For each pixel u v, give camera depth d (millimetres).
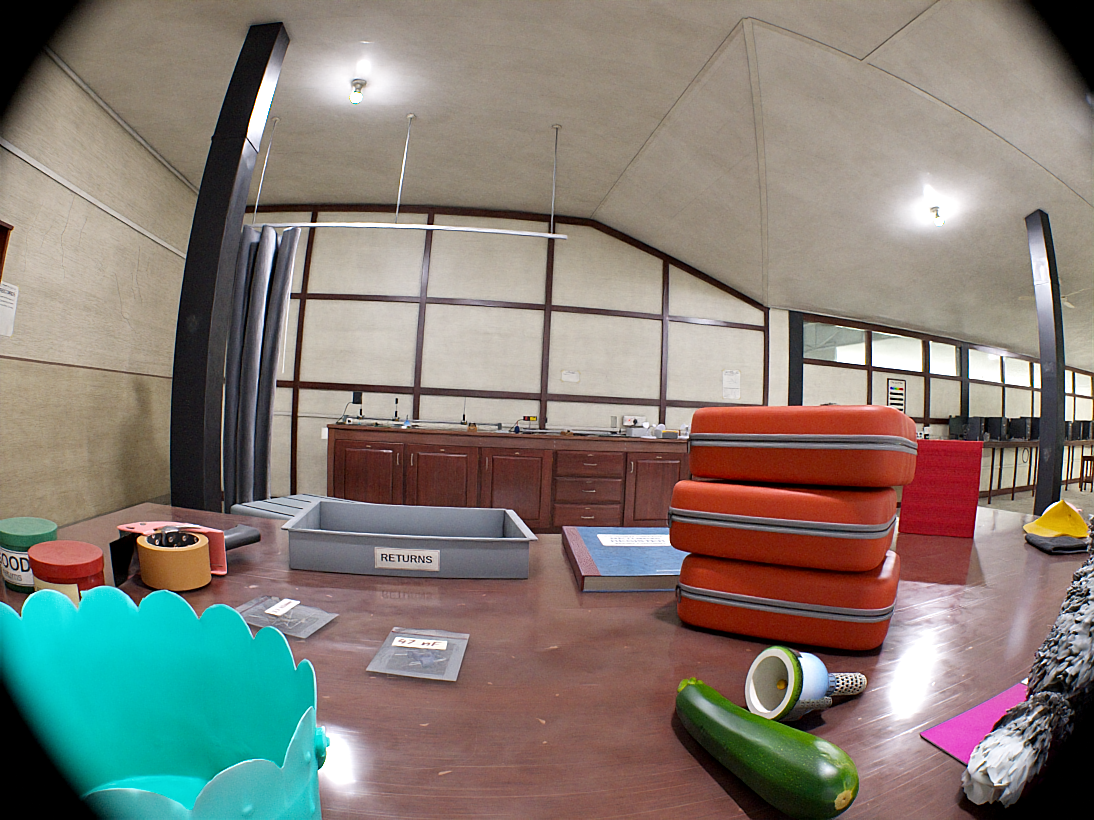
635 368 5551
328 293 5059
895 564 522
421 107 3290
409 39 2501
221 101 2855
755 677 383
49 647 173
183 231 4216
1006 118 2257
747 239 4533
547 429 5033
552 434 4824
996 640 418
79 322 2742
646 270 5596
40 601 176
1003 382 6596
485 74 2907
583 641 545
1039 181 2777
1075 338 5758
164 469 4186
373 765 290
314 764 165
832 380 5965
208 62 2371
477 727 359
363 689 396
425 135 3711
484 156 4097
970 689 335
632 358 5549
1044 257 3128
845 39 2123
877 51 2129
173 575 510
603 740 348
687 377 5644
